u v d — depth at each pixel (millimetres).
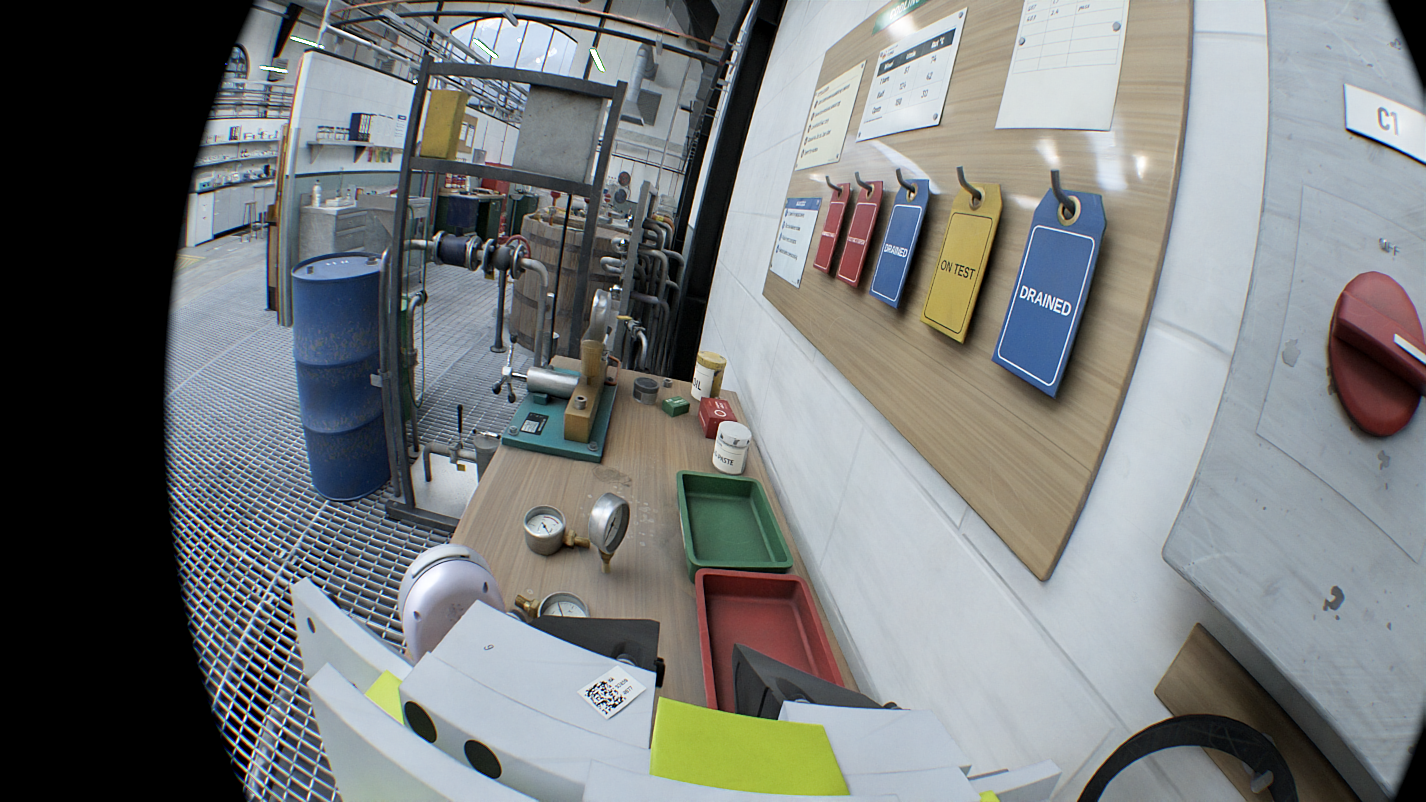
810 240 819
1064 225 272
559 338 3044
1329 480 63
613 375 993
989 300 369
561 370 868
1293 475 79
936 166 463
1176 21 168
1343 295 50
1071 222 266
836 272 690
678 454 795
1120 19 217
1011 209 348
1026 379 298
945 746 77
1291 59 58
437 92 778
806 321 784
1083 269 255
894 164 555
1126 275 237
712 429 896
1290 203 77
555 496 544
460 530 393
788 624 517
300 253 1279
